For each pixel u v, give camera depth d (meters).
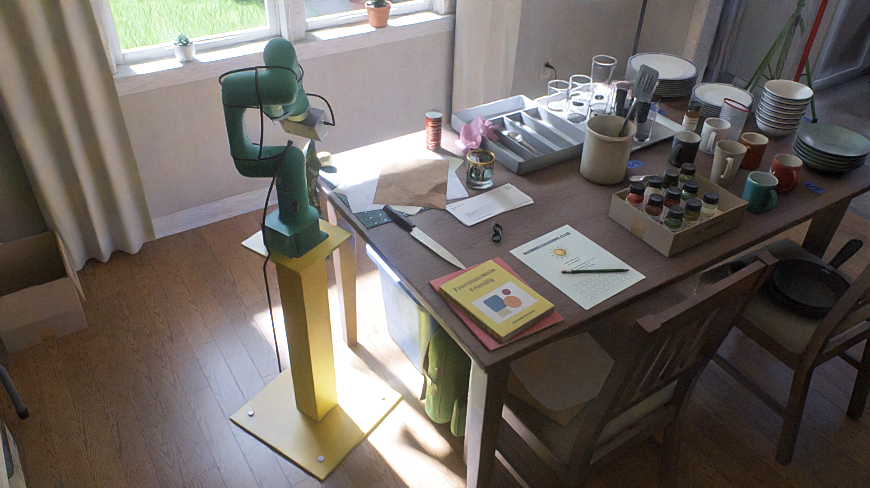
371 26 3.097
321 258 1.824
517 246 1.827
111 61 2.566
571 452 1.662
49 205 2.609
